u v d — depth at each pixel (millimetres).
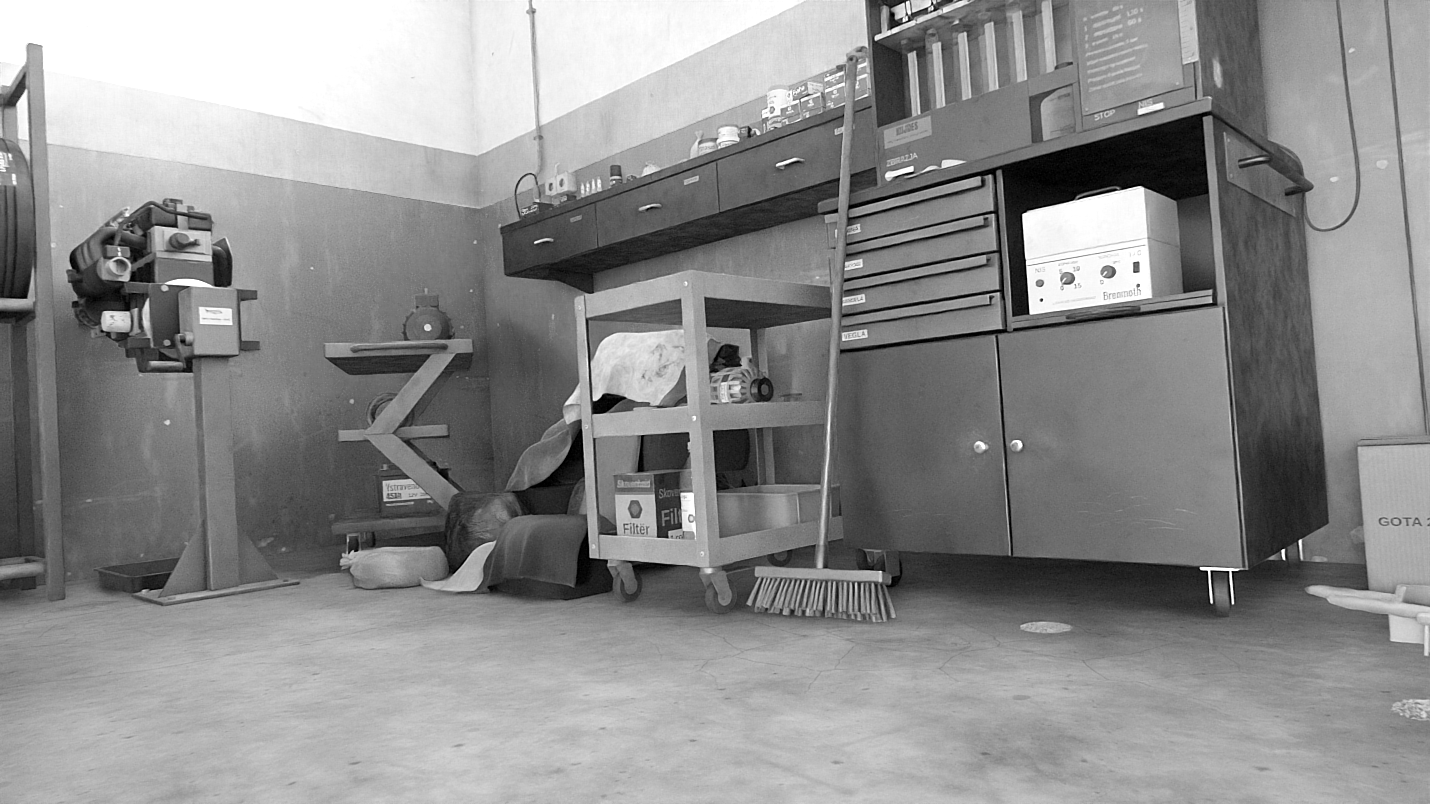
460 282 4523
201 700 1533
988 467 1896
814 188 2796
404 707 1416
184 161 3657
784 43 3242
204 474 2757
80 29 3429
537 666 1622
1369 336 2082
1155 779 969
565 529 2266
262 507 3785
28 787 1162
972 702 1267
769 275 3314
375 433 3160
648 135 3746
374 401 3215
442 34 4541
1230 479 1583
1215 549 1602
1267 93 2211
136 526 3455
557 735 1236
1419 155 2012
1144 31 1816
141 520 3468
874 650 1587
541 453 2999
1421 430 2020
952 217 1941
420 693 1492
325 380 4008
